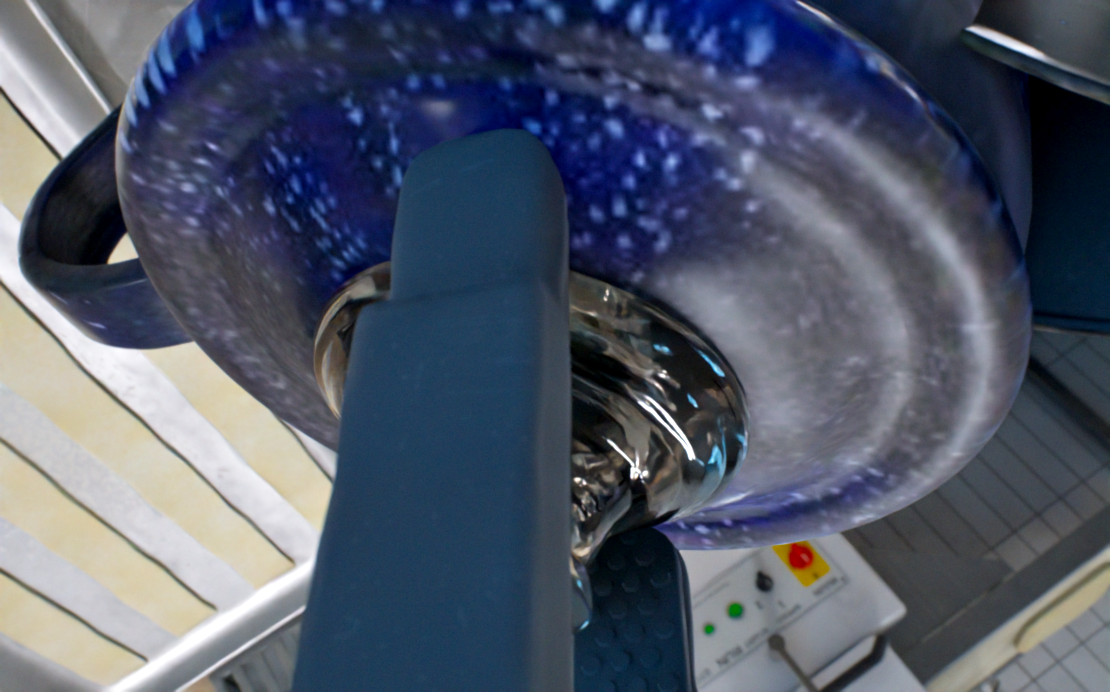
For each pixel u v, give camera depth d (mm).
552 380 97
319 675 78
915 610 2207
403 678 76
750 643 2177
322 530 87
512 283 101
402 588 81
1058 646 2806
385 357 98
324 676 78
